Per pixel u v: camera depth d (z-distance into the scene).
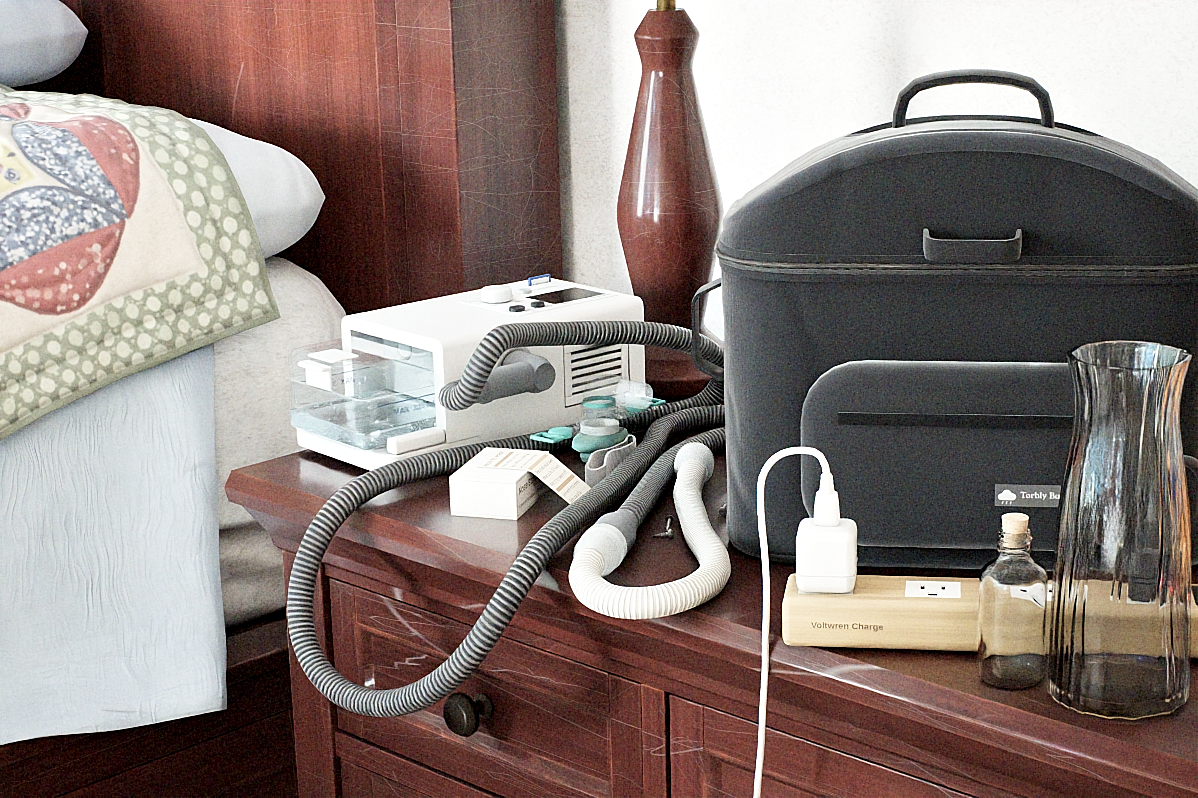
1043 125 1.453
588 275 2.336
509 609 1.475
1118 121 1.849
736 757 1.458
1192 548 1.451
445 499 1.659
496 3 2.193
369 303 2.369
